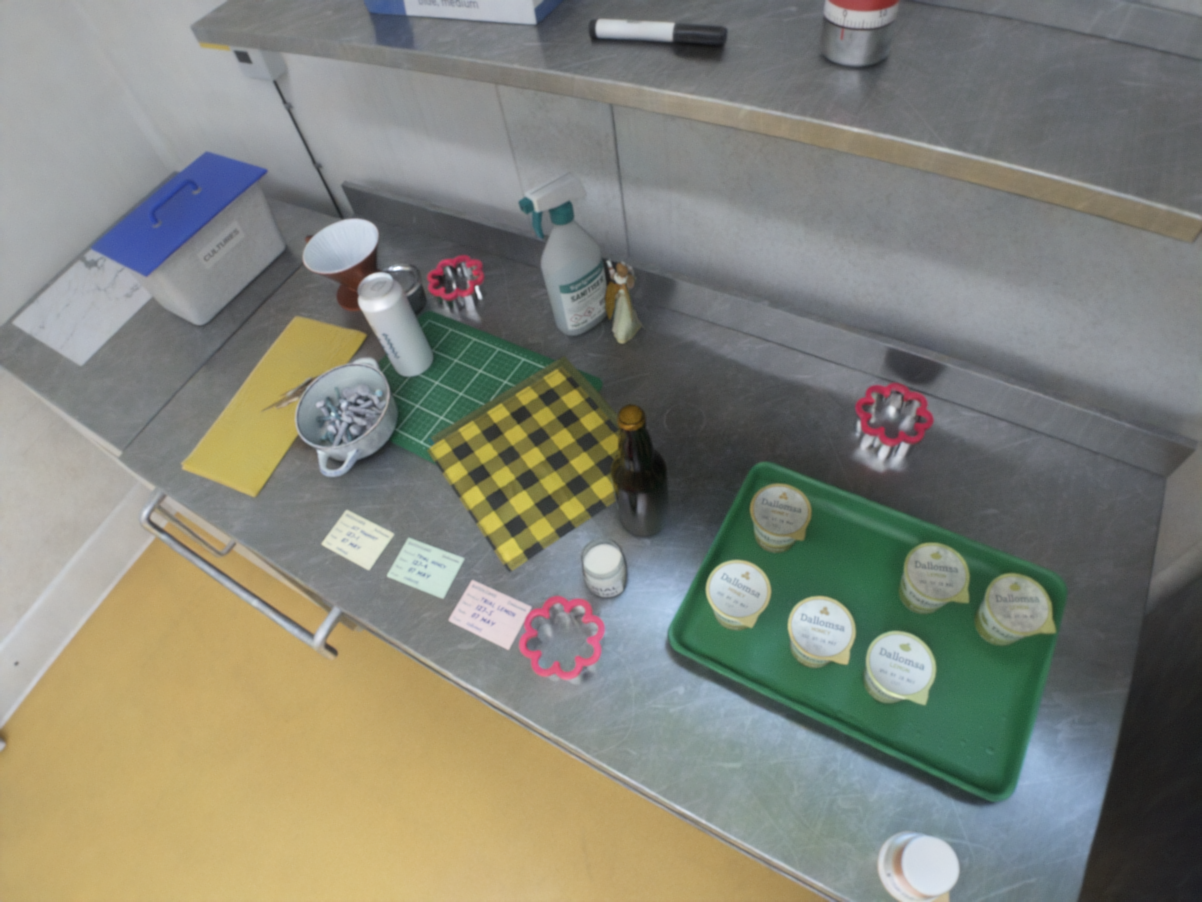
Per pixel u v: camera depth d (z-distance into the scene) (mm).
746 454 947
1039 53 566
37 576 1816
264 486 1026
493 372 1083
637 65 625
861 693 757
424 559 923
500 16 704
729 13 660
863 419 900
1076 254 760
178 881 1542
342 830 1574
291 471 1035
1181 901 679
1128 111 510
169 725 1764
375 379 1048
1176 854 730
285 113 1340
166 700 1804
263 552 964
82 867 1578
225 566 2013
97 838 1616
